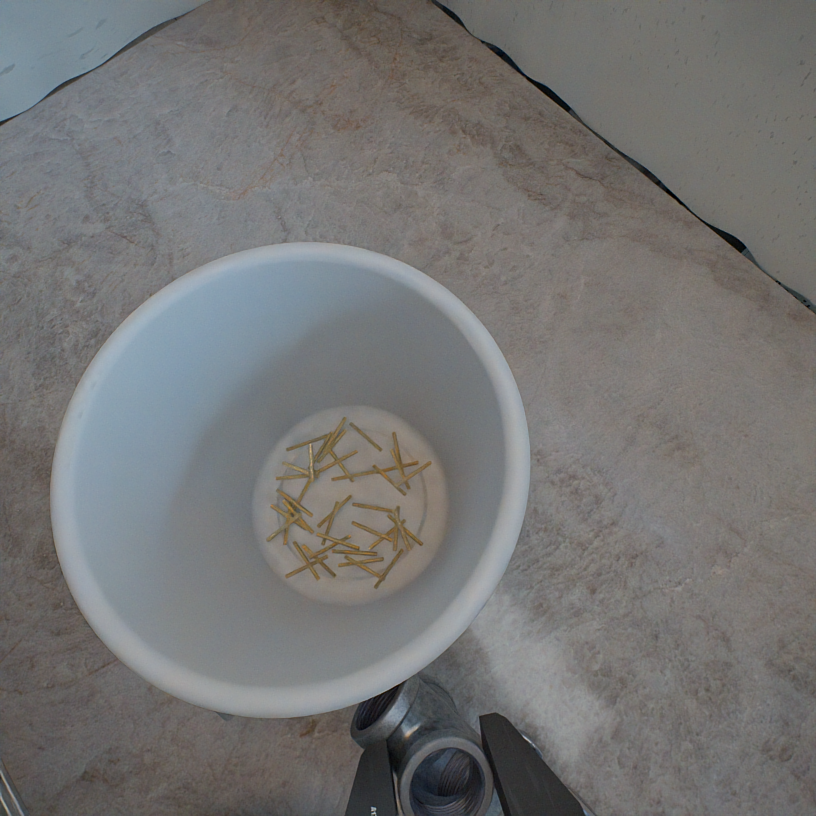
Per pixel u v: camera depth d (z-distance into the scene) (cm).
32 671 54.1
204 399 44.0
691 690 51.7
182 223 69.8
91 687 53.5
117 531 34.2
